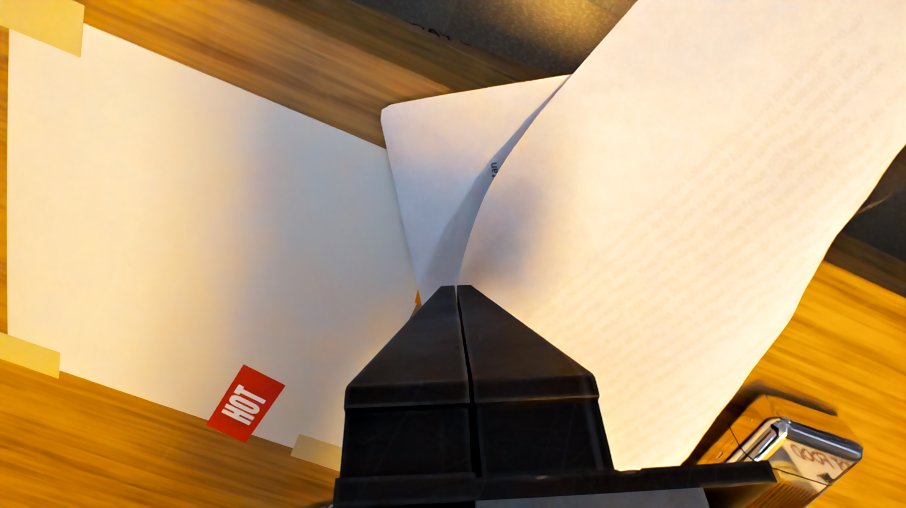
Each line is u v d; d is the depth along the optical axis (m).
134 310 0.233
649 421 0.218
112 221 0.211
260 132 0.191
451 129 0.185
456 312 0.158
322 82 0.181
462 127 0.185
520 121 0.184
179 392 0.257
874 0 0.146
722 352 0.196
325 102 0.185
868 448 0.255
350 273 0.218
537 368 0.112
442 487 0.092
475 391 0.106
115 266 0.222
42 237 0.217
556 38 1.003
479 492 0.091
